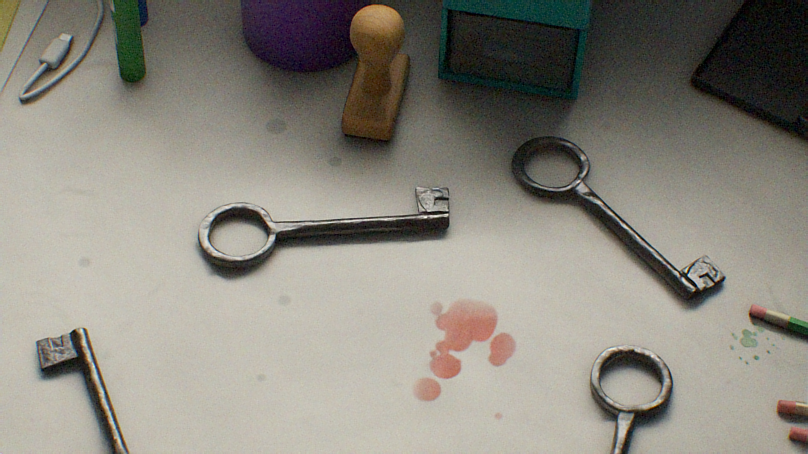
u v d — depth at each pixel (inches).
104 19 41.40
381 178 38.41
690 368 35.37
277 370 35.04
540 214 37.89
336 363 35.20
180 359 35.13
